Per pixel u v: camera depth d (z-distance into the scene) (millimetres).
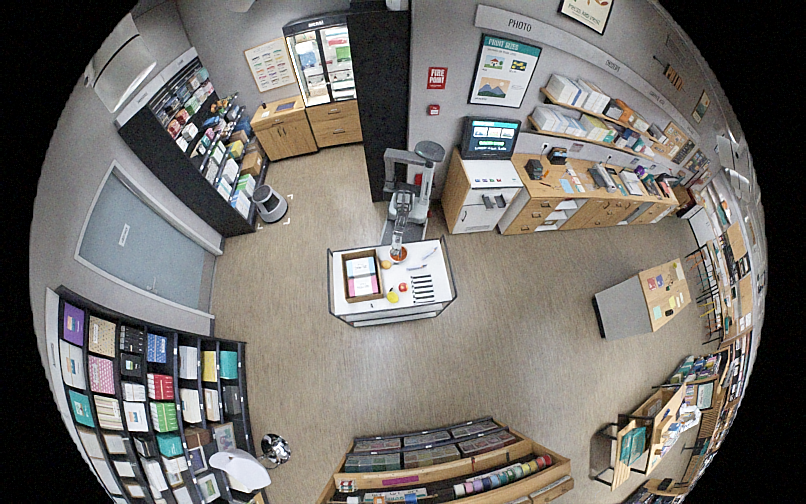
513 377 2204
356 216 2957
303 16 1645
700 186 2390
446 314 2485
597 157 2225
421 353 2330
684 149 1550
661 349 2116
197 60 1533
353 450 1767
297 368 2250
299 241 2825
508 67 1291
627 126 1413
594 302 2459
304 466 1820
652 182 2095
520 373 2216
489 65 1293
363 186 3149
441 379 2225
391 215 2044
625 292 1908
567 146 2099
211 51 1577
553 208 2231
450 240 2825
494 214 2429
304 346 2344
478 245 2801
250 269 2681
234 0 303
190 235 2178
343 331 2415
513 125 1733
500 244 2809
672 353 2045
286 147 3134
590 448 1738
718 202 1830
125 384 704
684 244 2915
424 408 2111
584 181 2138
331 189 3137
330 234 2859
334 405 2114
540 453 1065
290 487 1688
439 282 1684
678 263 1741
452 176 2330
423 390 2184
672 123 1238
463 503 754
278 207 2799
